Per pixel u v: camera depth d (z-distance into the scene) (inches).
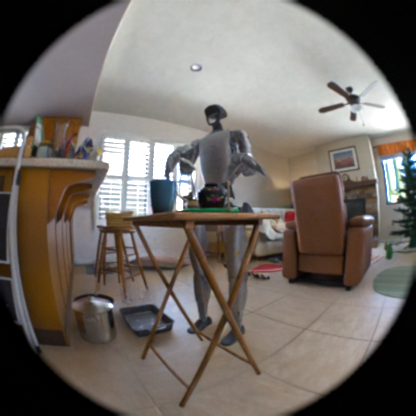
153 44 61.91
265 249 127.23
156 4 39.16
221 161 40.90
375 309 32.39
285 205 213.14
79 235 102.45
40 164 25.65
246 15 45.82
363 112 95.54
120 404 14.59
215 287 19.15
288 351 28.87
